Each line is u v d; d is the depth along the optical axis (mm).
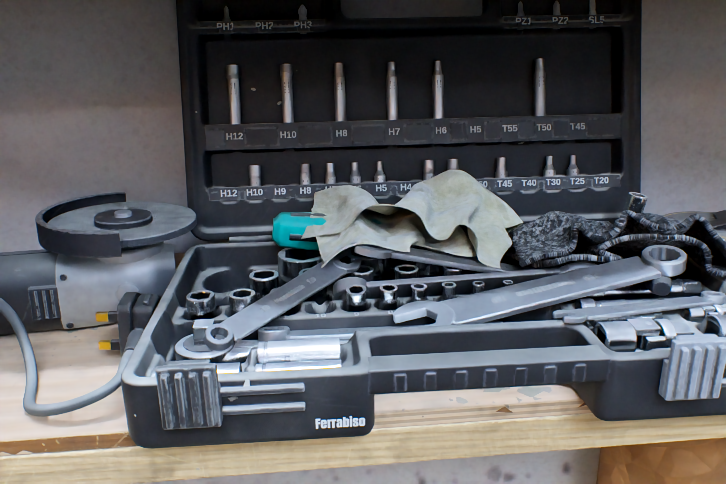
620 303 455
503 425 412
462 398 413
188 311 460
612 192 604
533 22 584
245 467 403
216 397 346
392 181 605
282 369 372
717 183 726
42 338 504
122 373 363
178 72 631
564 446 422
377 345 405
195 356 413
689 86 687
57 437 383
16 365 464
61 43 613
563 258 470
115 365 461
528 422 413
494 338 411
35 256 503
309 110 594
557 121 594
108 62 622
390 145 602
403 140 586
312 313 482
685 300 444
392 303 468
